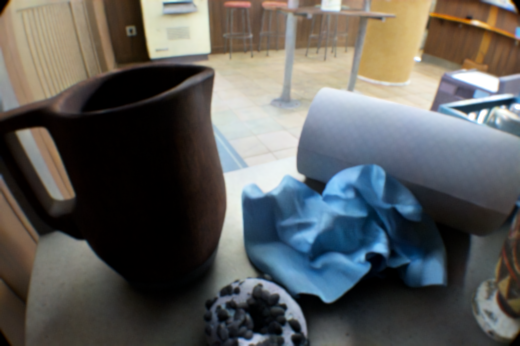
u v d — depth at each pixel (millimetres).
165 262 191
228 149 1315
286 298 200
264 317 189
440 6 2954
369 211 281
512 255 169
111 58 2227
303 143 306
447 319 210
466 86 1540
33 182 177
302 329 184
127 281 224
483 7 2471
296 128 1541
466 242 282
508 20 2248
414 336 200
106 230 173
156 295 228
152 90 218
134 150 145
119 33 2635
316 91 2103
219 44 3163
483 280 240
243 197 282
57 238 274
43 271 238
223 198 221
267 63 2845
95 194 158
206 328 183
